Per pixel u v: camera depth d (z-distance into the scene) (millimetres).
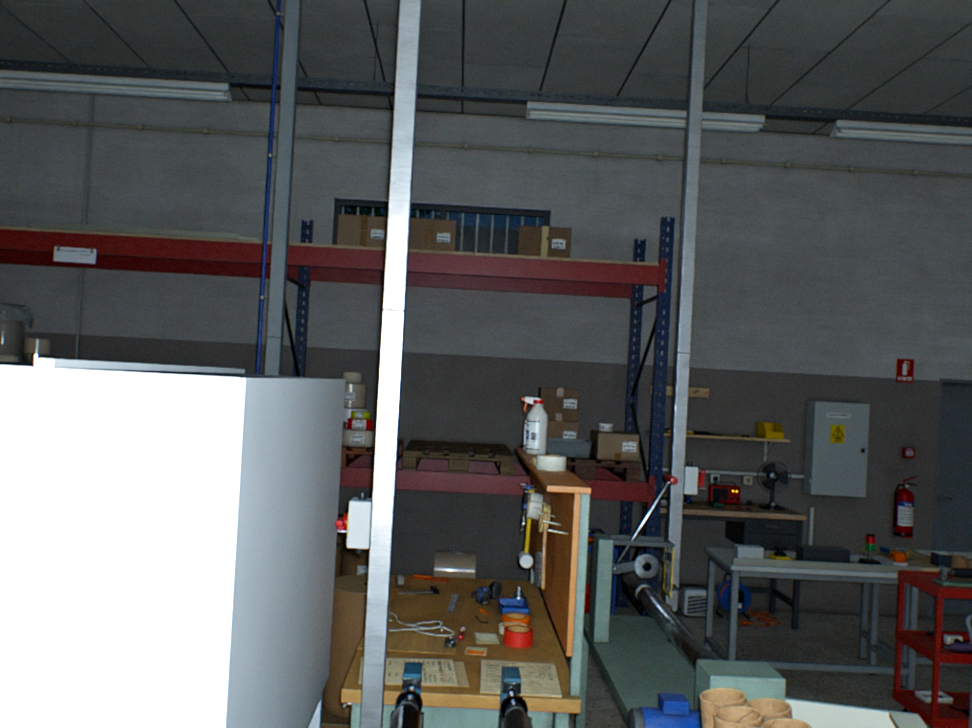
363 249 6671
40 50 6836
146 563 1632
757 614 7690
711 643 6023
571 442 6751
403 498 7814
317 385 2505
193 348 7796
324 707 4610
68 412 1633
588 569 7838
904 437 7914
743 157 7922
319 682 2876
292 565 2256
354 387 7429
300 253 6660
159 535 1634
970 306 7944
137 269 7678
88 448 1633
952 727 4853
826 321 7915
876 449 7907
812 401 7783
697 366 7885
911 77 6428
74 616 1628
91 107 7787
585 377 7863
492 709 2761
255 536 1806
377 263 6671
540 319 7863
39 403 1632
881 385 7917
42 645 1626
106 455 1634
